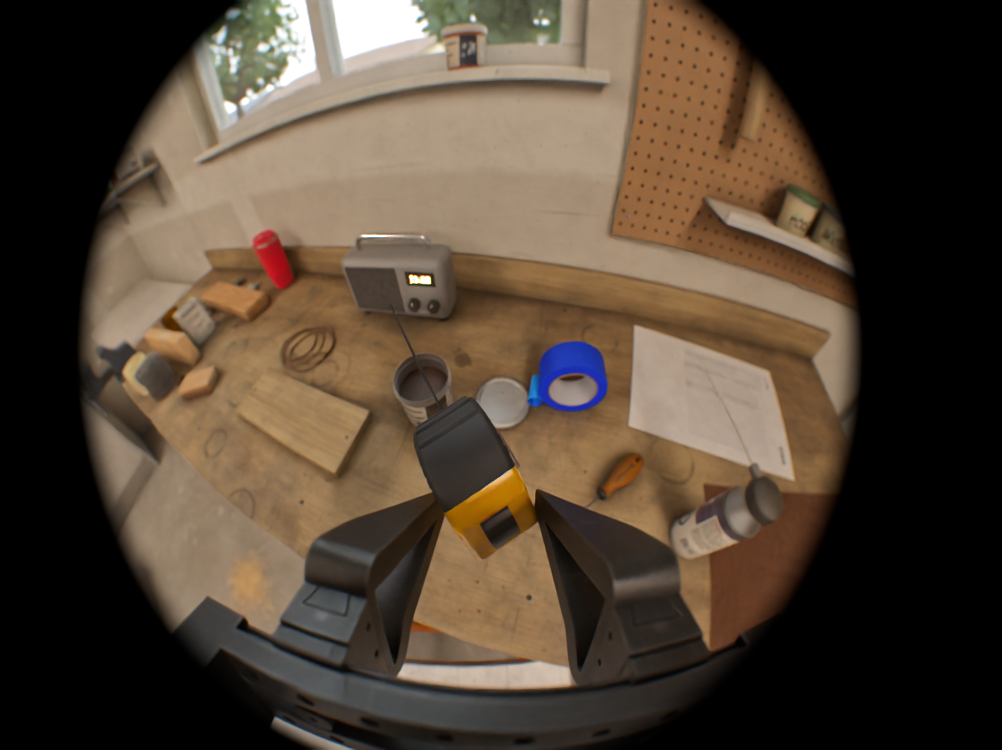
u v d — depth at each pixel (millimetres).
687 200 410
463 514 99
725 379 474
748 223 314
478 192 561
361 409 479
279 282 800
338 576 57
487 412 473
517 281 659
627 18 270
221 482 405
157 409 520
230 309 736
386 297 611
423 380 471
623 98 358
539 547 337
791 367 468
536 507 125
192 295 905
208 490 1234
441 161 535
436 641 848
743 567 260
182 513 1123
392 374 552
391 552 69
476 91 423
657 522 334
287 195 693
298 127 541
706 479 359
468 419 117
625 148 412
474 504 100
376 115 494
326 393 507
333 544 62
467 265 671
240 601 883
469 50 363
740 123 286
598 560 60
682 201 415
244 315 712
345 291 764
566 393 472
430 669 290
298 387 521
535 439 443
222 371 594
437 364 479
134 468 1114
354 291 621
